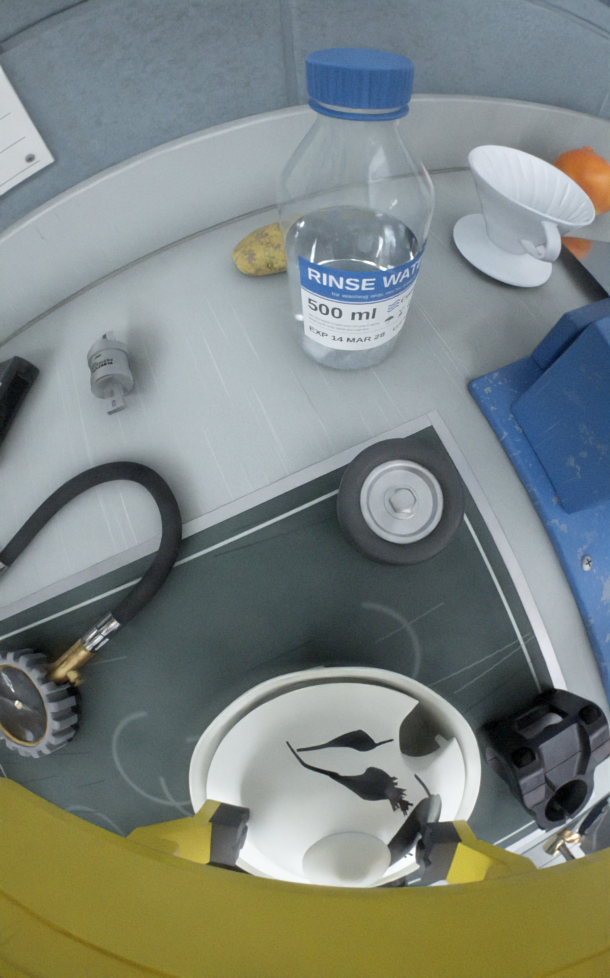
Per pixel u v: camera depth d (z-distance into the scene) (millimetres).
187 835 75
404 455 173
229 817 88
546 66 163
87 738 188
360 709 120
